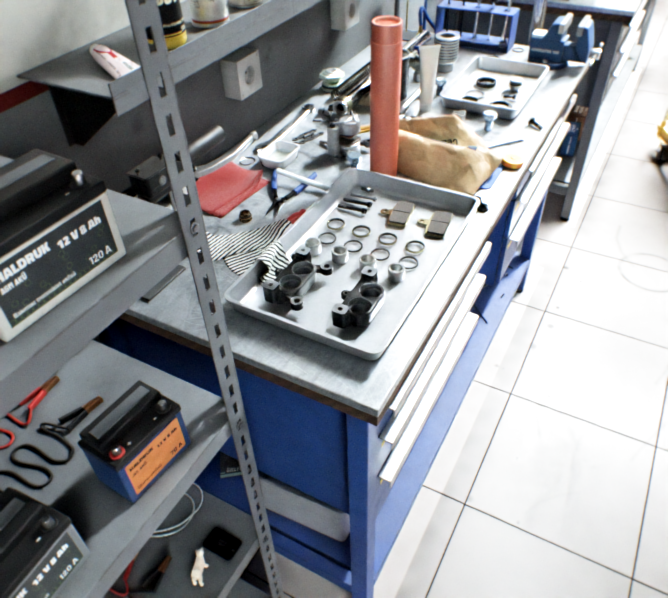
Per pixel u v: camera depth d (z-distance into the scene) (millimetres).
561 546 1610
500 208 1209
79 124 1002
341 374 896
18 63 908
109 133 1102
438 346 1171
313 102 1605
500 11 1769
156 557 1110
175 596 1057
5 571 642
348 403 868
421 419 1191
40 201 548
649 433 1863
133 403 783
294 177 1277
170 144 598
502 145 1396
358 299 970
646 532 1630
